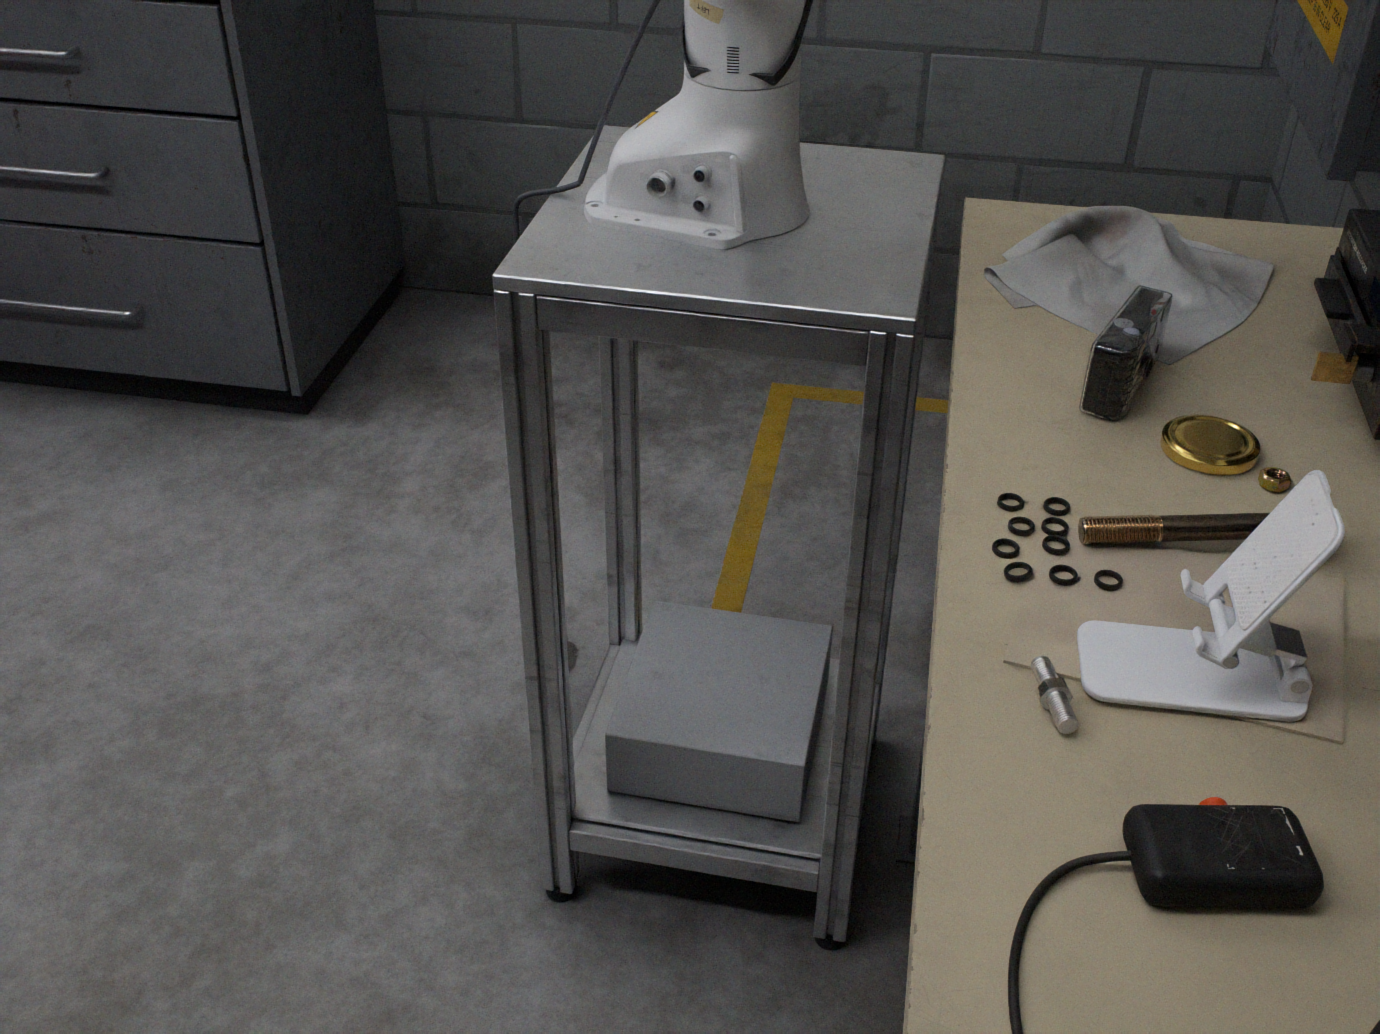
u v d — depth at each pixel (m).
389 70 2.909
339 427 2.731
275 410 2.773
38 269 2.635
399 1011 1.691
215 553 2.407
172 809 1.944
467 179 3.019
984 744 0.803
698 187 1.356
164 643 2.220
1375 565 0.941
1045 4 2.610
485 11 2.802
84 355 2.732
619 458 1.840
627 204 1.395
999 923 0.703
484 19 2.814
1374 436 1.023
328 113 2.679
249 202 2.472
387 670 2.175
